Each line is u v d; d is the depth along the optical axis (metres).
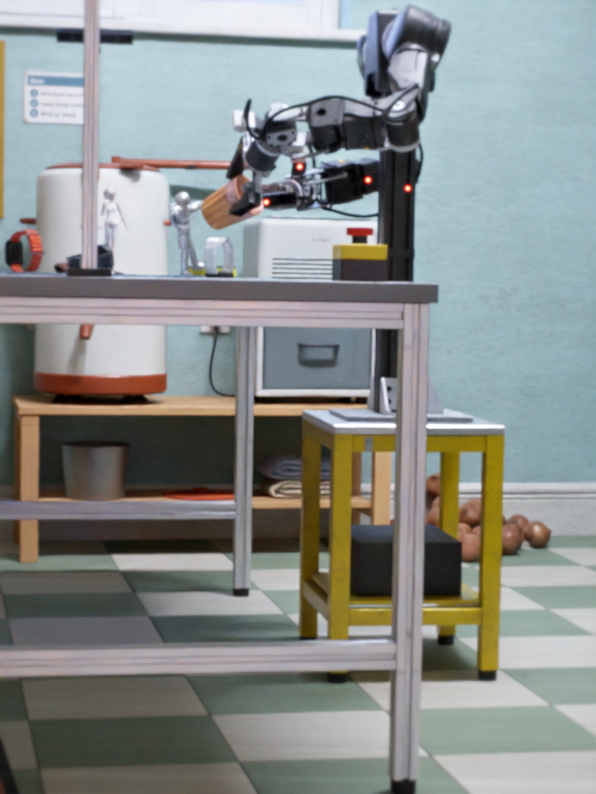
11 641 3.708
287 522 5.218
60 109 5.031
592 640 3.818
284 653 2.607
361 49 3.604
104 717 3.078
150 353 4.746
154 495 4.935
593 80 5.322
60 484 5.105
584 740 2.983
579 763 2.842
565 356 5.362
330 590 3.356
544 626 3.960
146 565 4.686
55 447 5.096
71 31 4.090
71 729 2.993
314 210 5.190
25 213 5.037
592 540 5.289
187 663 2.586
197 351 5.154
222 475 5.191
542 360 5.349
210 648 2.588
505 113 5.278
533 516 5.357
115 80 5.059
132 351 4.704
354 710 3.161
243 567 4.255
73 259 3.257
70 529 5.101
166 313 2.554
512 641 3.791
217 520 5.179
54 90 5.024
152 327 4.746
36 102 5.017
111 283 2.520
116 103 5.064
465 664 3.554
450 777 2.750
